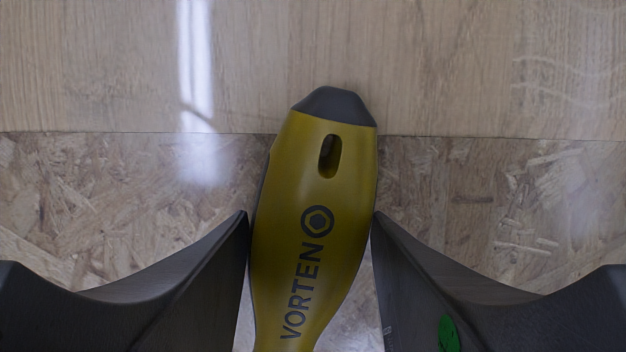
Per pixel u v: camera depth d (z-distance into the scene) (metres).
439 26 0.151
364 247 0.138
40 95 0.152
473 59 0.153
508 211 0.165
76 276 0.167
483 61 0.154
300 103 0.132
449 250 0.168
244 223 0.141
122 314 0.057
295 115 0.130
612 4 0.150
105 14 0.147
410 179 0.161
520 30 0.151
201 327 0.093
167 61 0.151
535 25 0.151
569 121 0.159
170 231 0.164
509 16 0.150
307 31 0.150
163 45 0.150
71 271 0.167
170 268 0.090
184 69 0.152
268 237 0.132
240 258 0.135
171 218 0.163
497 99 0.157
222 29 0.149
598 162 0.162
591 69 0.155
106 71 0.151
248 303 0.171
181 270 0.089
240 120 0.156
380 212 0.142
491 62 0.154
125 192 0.160
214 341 0.105
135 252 0.165
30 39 0.148
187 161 0.158
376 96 0.156
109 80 0.152
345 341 0.176
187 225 0.163
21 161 0.157
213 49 0.151
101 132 0.155
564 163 0.161
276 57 0.152
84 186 0.159
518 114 0.158
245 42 0.150
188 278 0.086
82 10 0.146
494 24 0.151
